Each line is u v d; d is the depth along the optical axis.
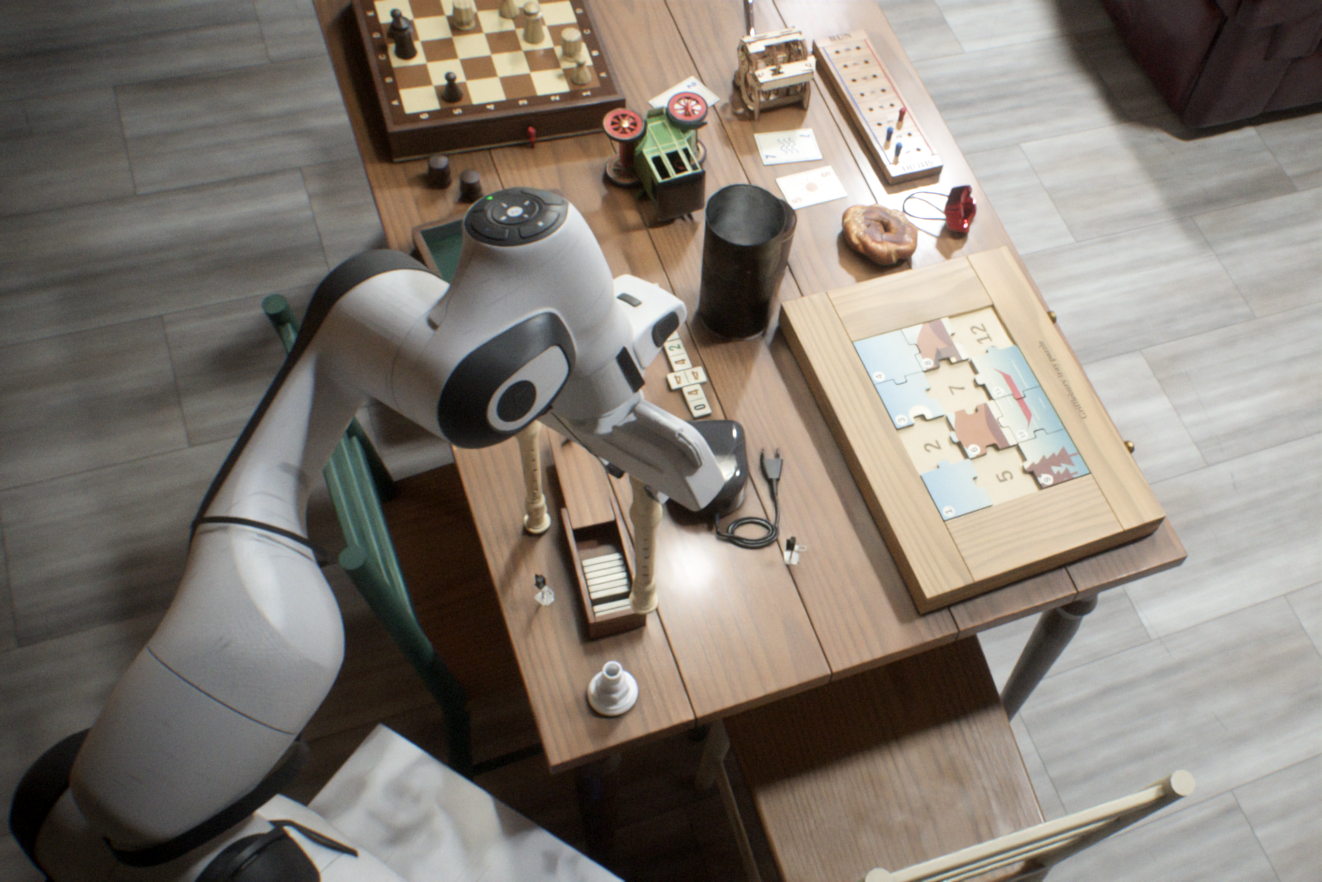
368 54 1.948
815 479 1.787
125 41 2.918
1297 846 2.435
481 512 1.682
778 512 1.747
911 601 1.720
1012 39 3.397
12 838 2.088
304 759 0.931
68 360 2.513
